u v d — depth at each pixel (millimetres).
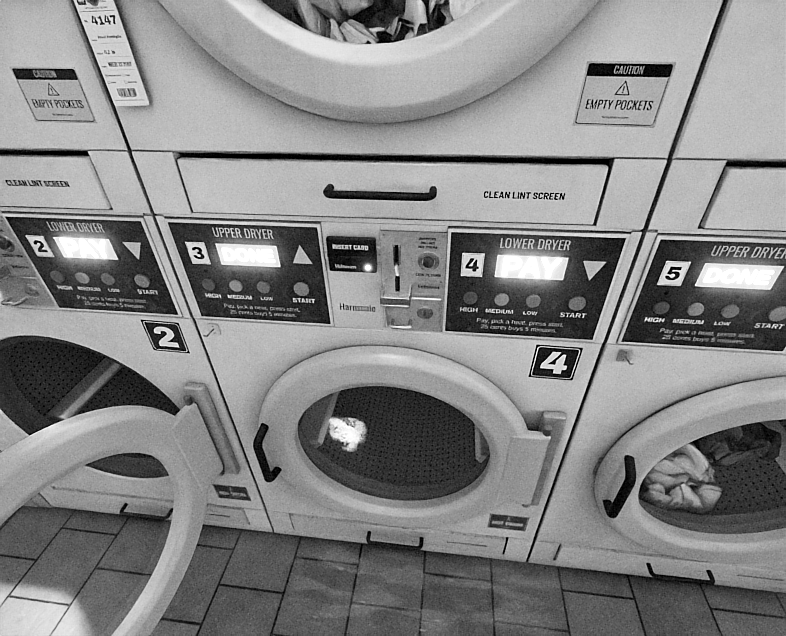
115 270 792
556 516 1101
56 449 676
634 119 544
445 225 663
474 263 690
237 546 1329
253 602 1200
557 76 527
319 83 528
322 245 707
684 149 557
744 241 616
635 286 684
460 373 804
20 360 1227
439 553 1302
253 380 932
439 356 817
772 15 468
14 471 623
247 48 515
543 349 782
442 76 507
